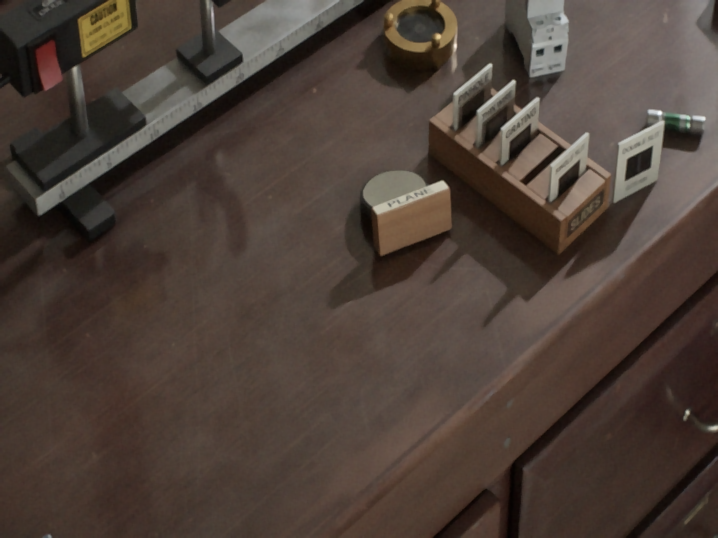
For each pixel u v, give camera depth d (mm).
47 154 1307
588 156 1358
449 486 1236
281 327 1229
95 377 1197
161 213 1316
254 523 1107
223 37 1409
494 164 1304
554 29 1404
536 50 1424
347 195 1328
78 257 1282
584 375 1330
